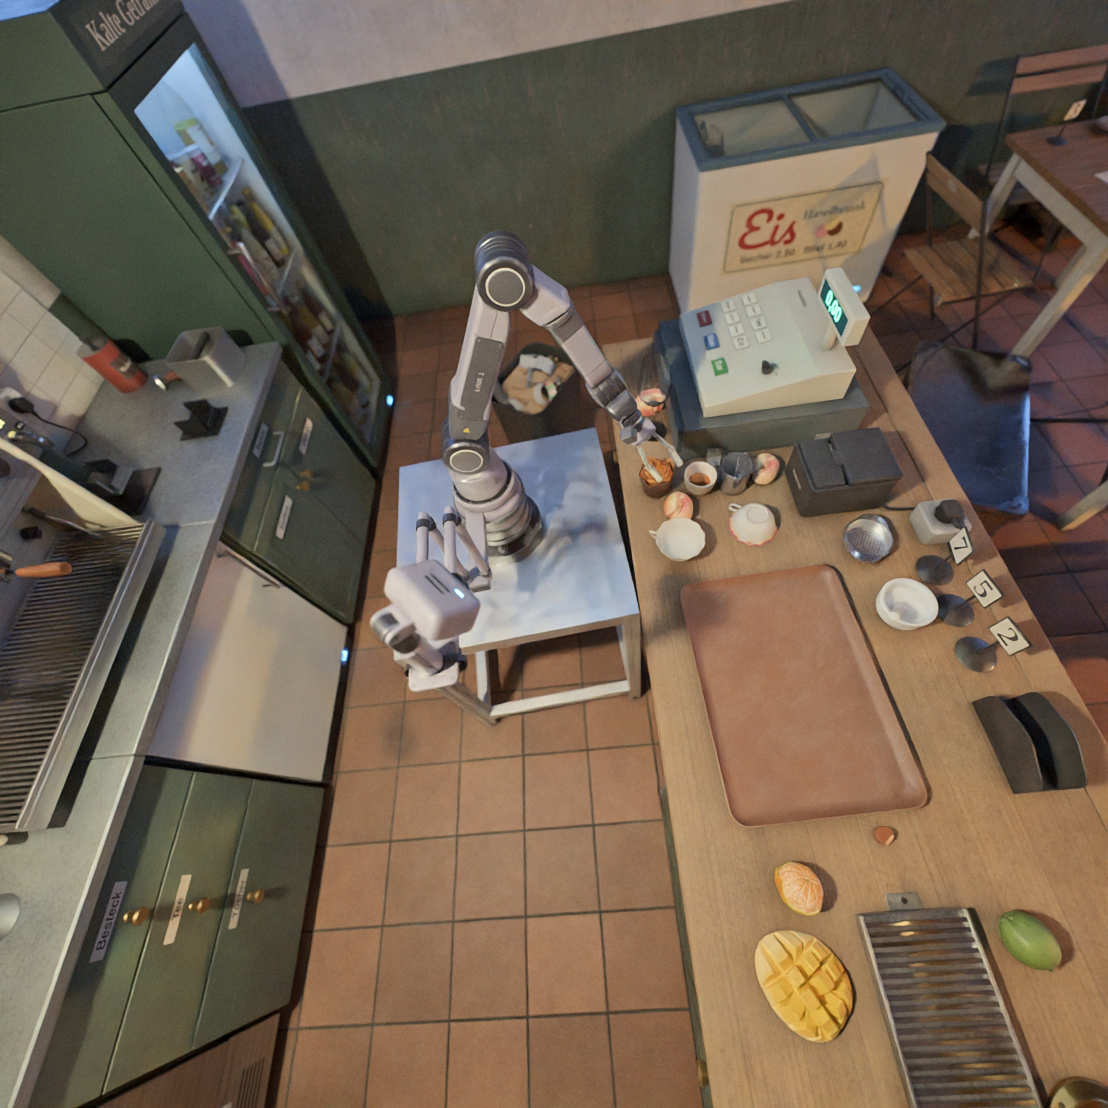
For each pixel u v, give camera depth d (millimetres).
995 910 758
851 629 982
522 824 1714
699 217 2273
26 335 1528
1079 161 1930
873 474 1019
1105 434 2179
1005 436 1831
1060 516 1984
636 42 2202
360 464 2296
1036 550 1964
